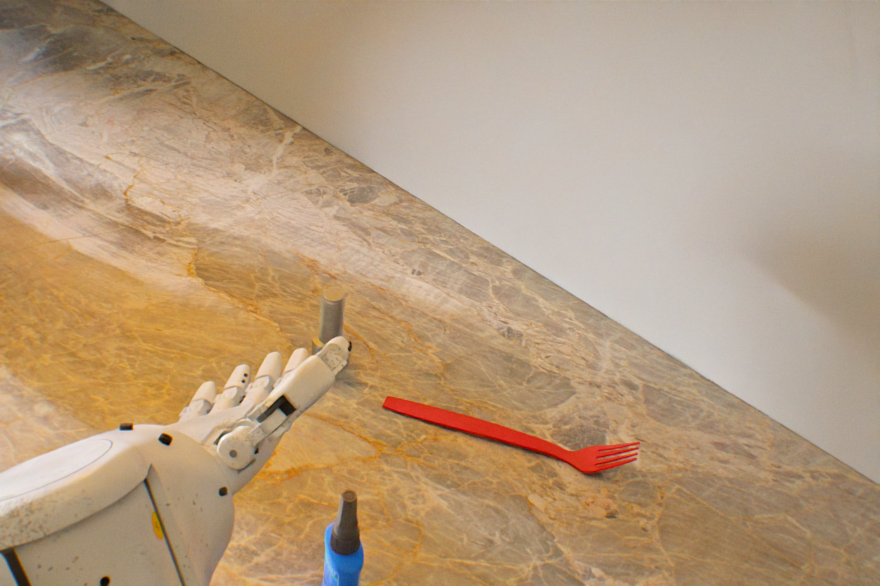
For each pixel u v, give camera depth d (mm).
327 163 1133
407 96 1051
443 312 966
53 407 829
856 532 817
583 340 956
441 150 1049
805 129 779
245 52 1202
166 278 961
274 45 1162
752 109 802
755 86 793
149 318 918
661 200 892
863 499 844
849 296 809
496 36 944
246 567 735
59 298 926
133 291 943
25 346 877
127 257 978
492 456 838
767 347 878
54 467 430
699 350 928
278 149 1144
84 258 971
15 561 394
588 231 961
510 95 960
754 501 831
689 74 827
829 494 844
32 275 945
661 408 899
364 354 912
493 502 802
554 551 773
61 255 970
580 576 759
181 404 845
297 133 1173
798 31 754
